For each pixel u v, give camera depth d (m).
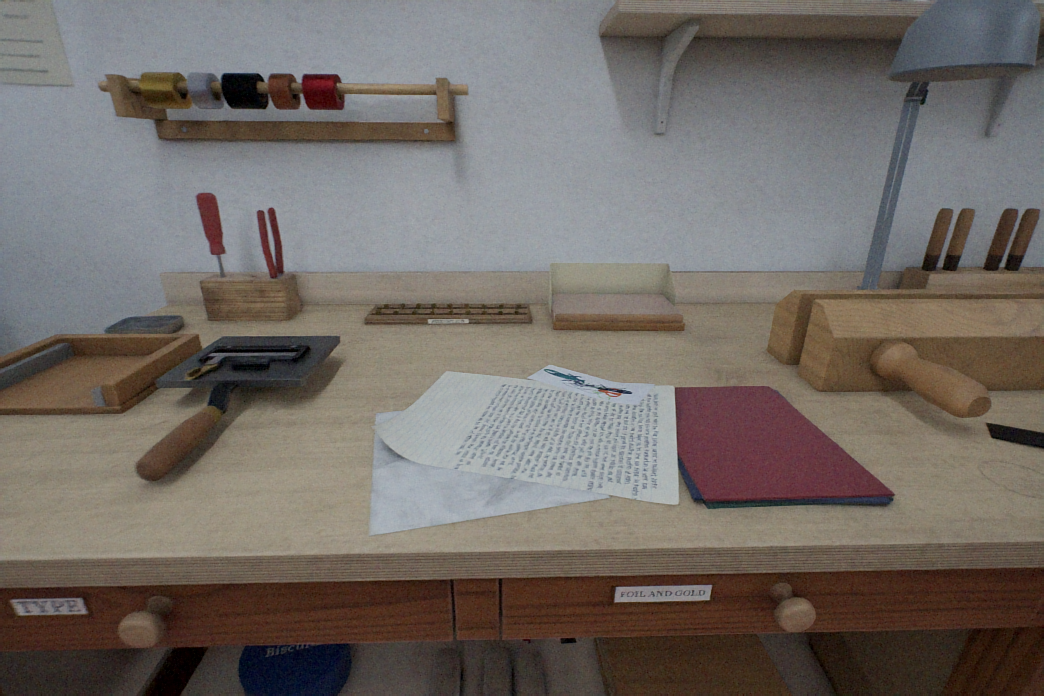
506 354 0.736
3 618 0.430
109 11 0.820
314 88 0.782
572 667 1.000
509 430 0.533
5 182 0.911
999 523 0.405
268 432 0.529
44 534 0.387
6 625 0.433
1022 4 0.493
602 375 0.669
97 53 0.841
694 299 0.994
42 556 0.367
